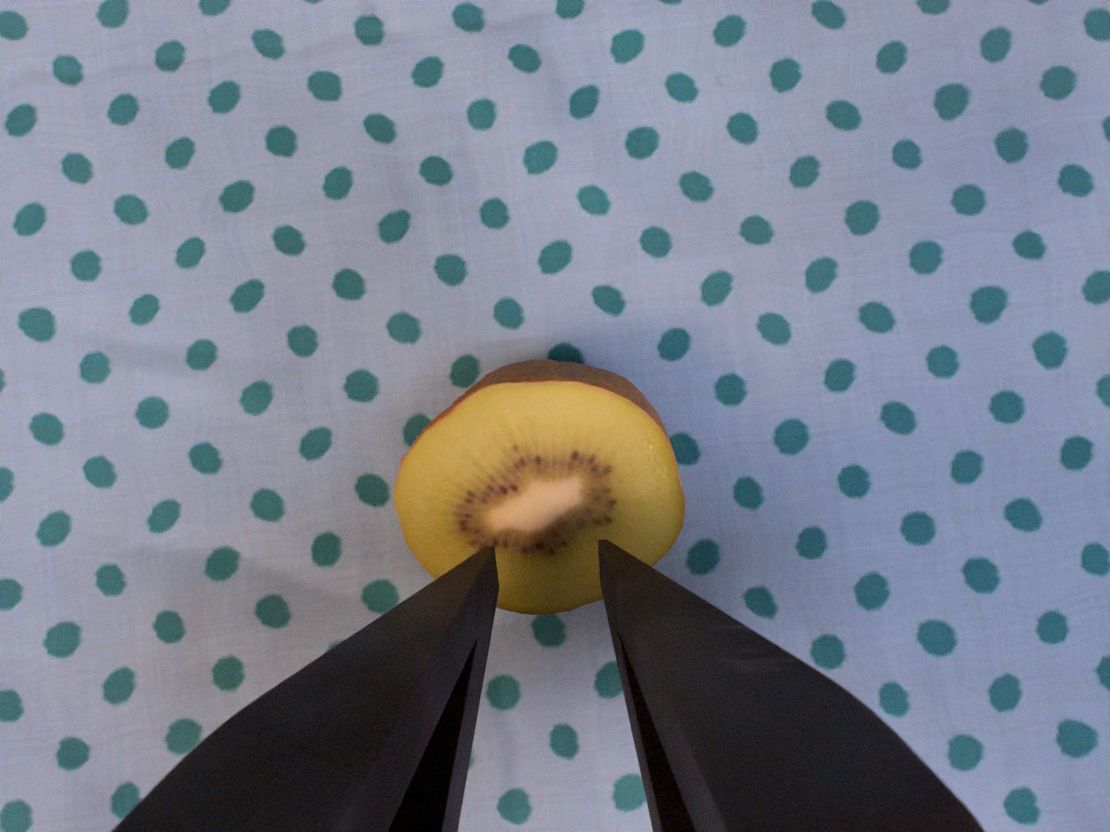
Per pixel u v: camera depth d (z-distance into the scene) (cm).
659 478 13.6
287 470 17.8
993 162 18.2
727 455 17.7
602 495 14.0
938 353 17.8
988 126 18.2
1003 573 17.3
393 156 18.4
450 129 18.5
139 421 18.0
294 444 17.9
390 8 18.8
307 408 17.9
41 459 18.0
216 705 17.4
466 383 17.9
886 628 17.3
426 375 18.0
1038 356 17.7
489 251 18.2
